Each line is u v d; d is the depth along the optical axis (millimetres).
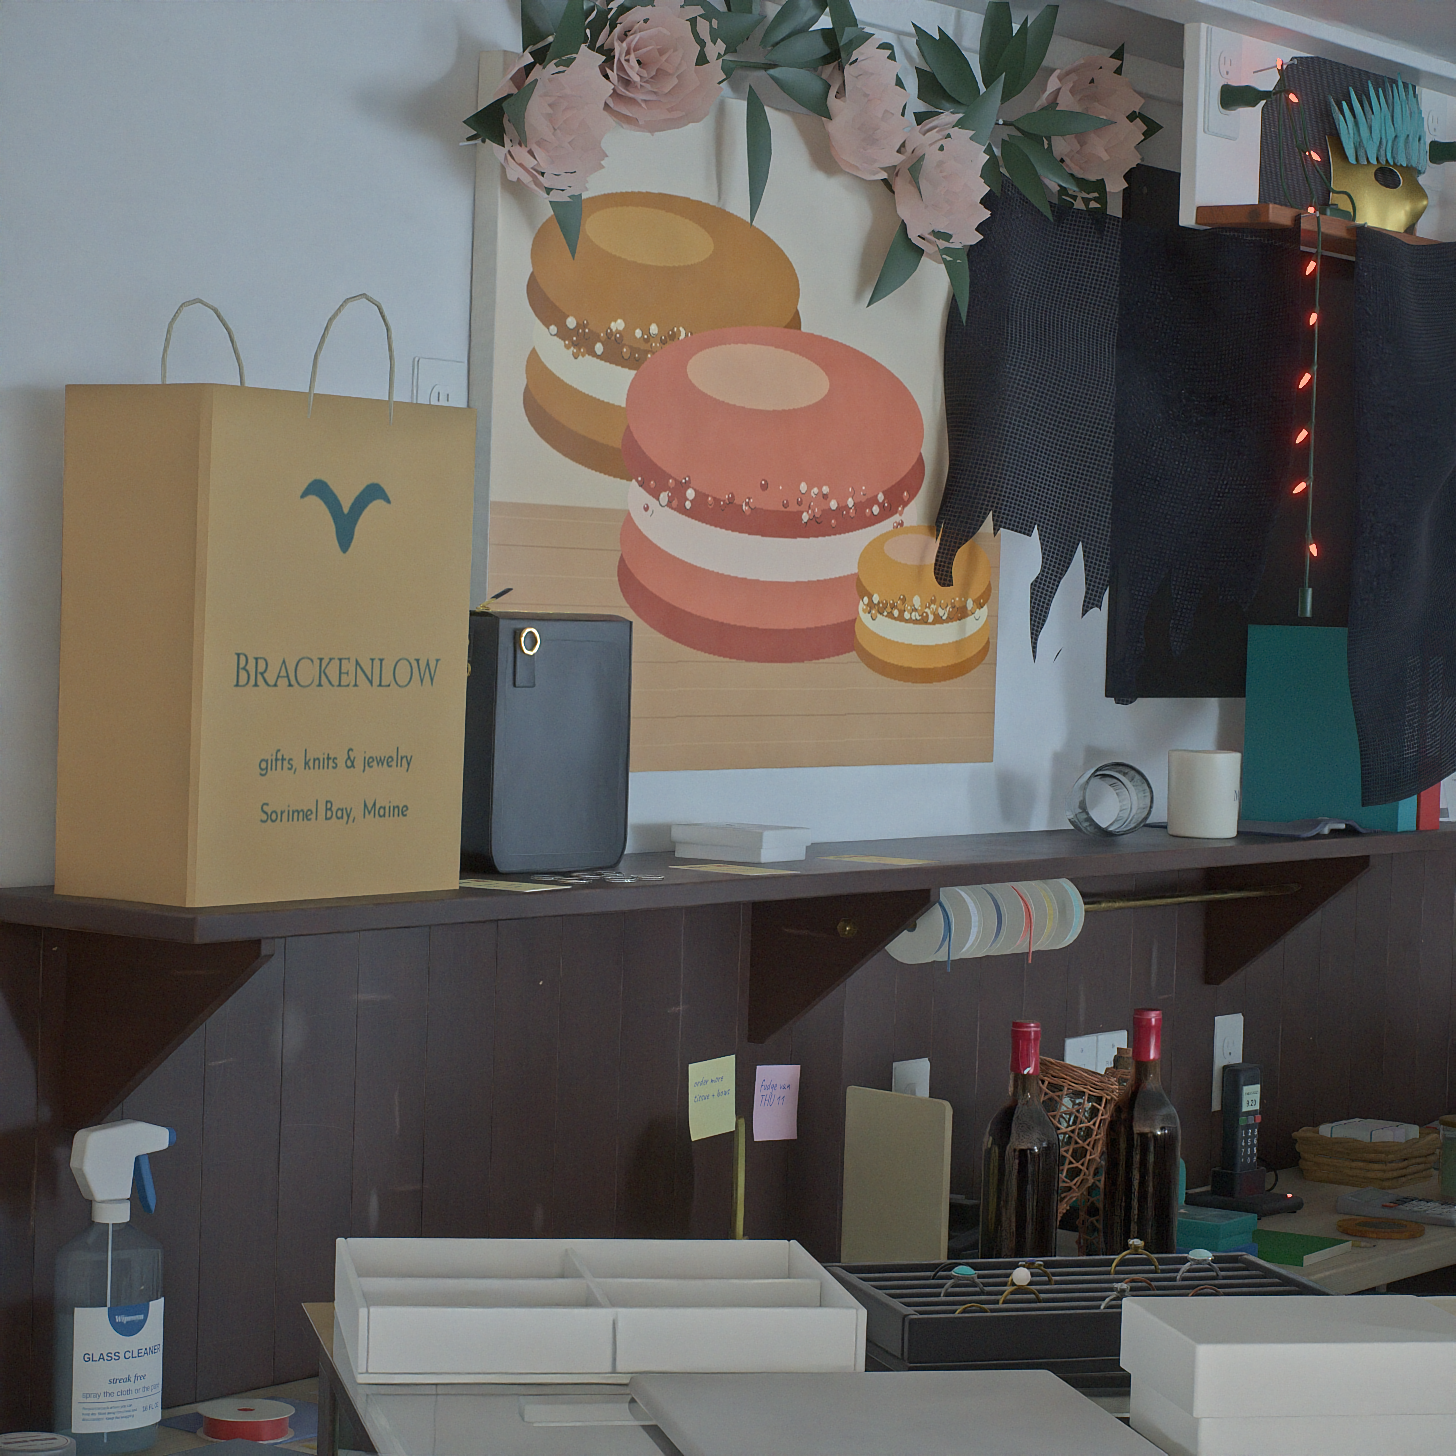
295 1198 3241
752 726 3704
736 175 3642
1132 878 4365
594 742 3346
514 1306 1441
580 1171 3558
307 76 3198
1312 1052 4748
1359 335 3997
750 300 3670
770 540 3714
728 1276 1605
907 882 3526
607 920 3575
